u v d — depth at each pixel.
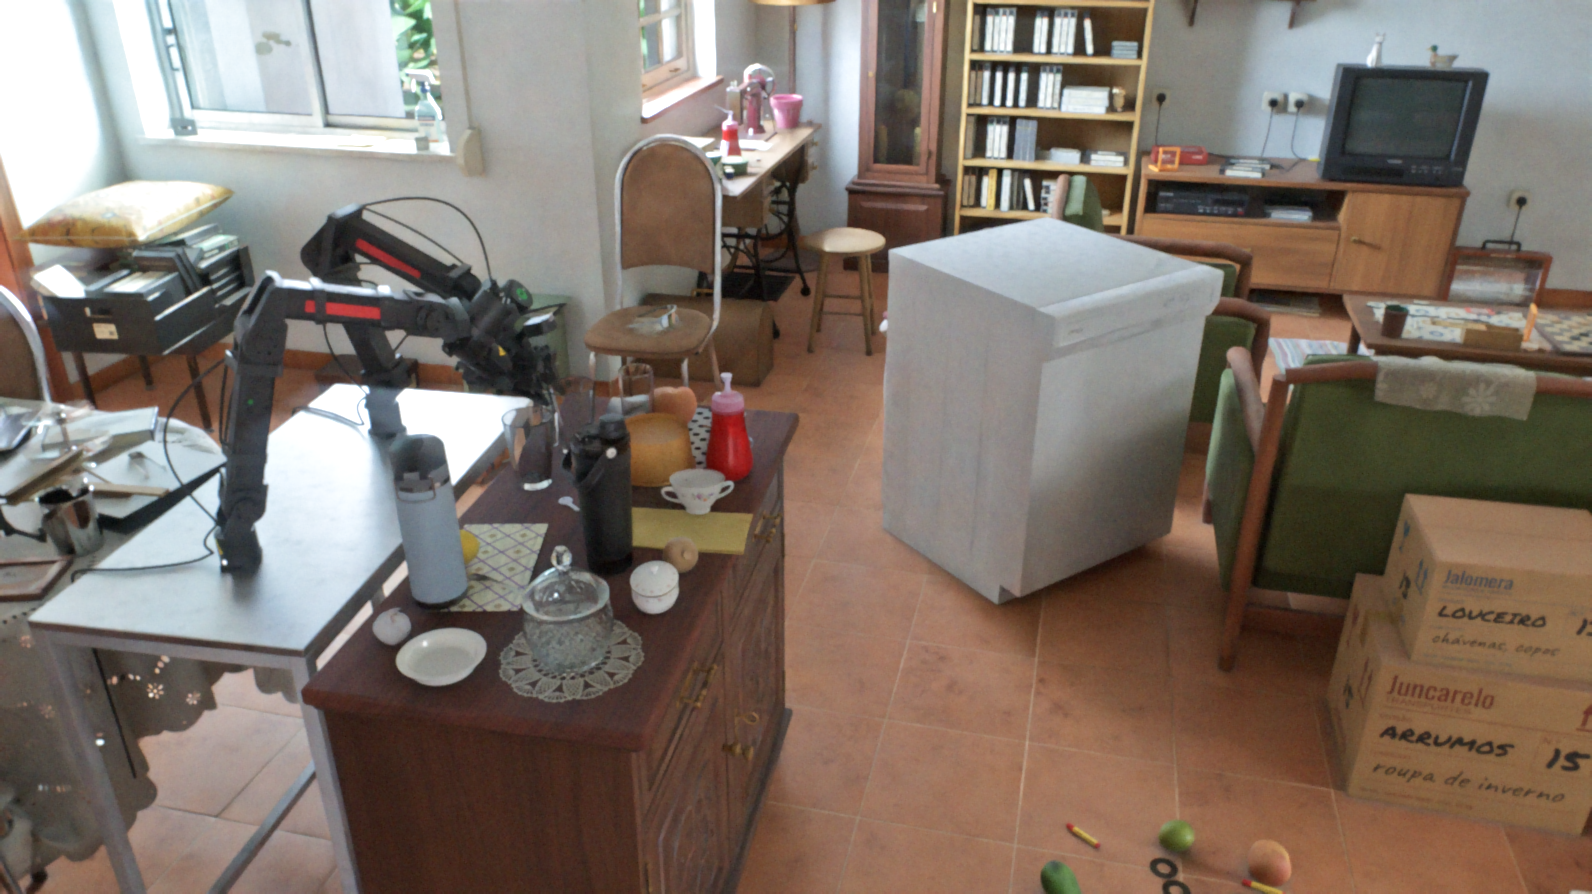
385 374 2.197
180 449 2.351
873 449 4.140
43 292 3.735
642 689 1.573
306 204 4.458
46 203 4.257
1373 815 2.551
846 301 5.534
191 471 2.267
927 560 3.481
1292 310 5.402
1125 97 5.397
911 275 3.218
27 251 4.177
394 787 1.647
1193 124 5.538
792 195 5.312
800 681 2.966
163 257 3.839
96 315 3.759
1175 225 5.248
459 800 1.633
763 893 2.356
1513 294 5.307
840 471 3.989
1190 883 2.380
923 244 3.320
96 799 1.868
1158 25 5.392
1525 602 2.337
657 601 1.714
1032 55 5.371
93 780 1.849
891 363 3.397
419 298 1.830
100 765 1.856
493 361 1.950
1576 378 2.513
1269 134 5.479
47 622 1.715
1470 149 4.850
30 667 1.928
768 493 2.262
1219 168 5.156
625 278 4.512
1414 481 2.693
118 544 2.094
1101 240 3.357
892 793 2.609
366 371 2.208
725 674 2.036
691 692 1.818
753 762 2.380
